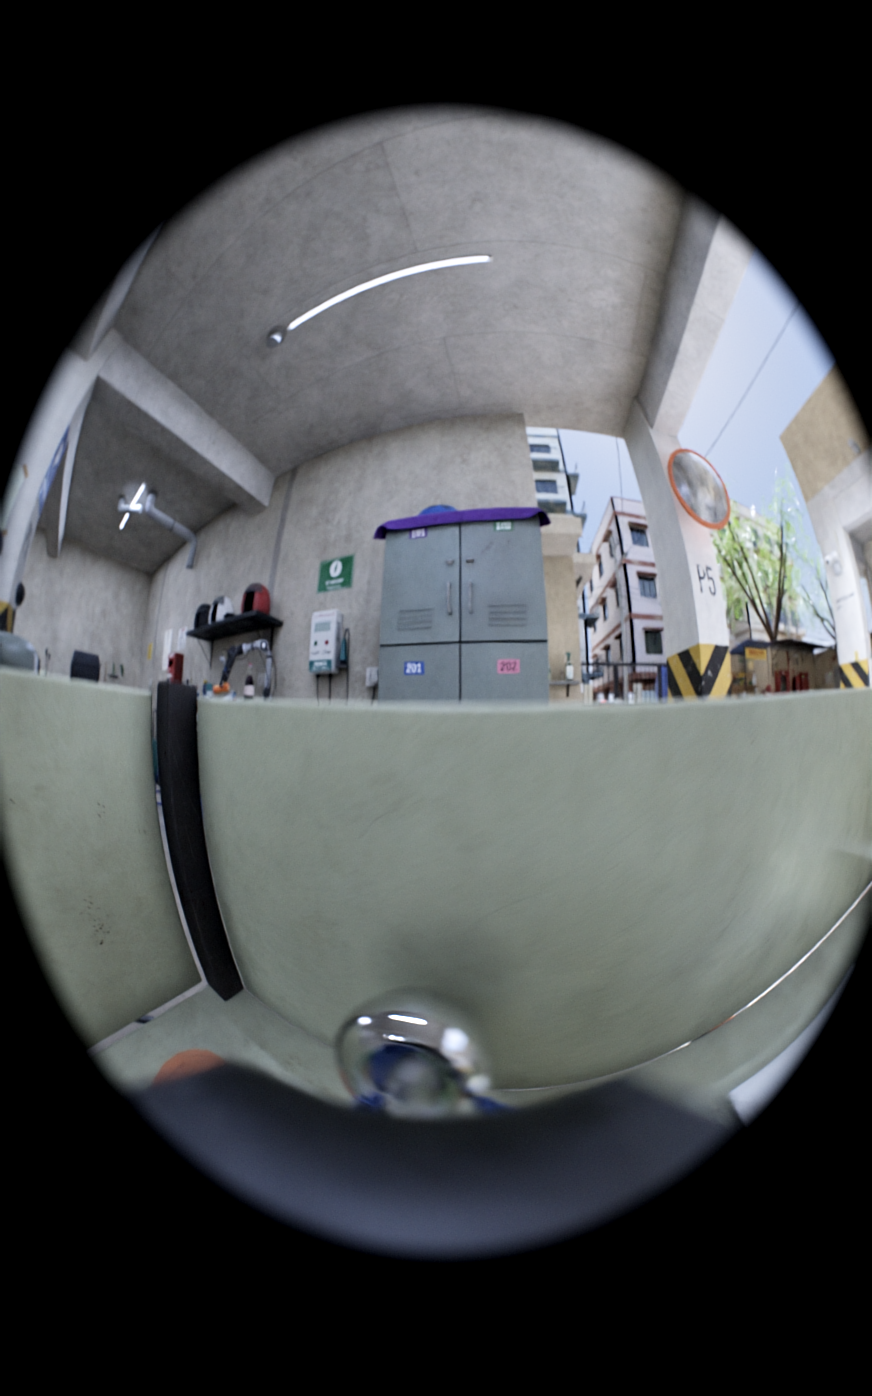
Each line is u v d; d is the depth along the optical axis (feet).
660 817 0.471
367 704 0.624
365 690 6.092
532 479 5.680
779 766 0.368
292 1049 0.510
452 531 4.428
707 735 0.456
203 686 6.815
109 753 0.421
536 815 0.532
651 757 0.488
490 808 0.551
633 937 0.452
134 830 0.482
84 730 0.313
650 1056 0.345
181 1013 0.342
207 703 0.747
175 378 2.325
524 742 0.547
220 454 4.891
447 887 0.555
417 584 4.478
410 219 1.347
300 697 6.441
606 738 0.514
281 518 7.101
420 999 0.339
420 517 4.530
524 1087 0.438
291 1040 0.551
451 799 0.567
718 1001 0.304
